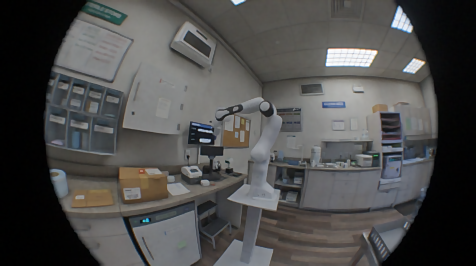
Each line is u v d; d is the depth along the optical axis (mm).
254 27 1354
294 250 705
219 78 1619
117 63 470
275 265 535
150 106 632
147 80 590
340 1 485
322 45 1369
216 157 1572
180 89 844
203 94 1369
